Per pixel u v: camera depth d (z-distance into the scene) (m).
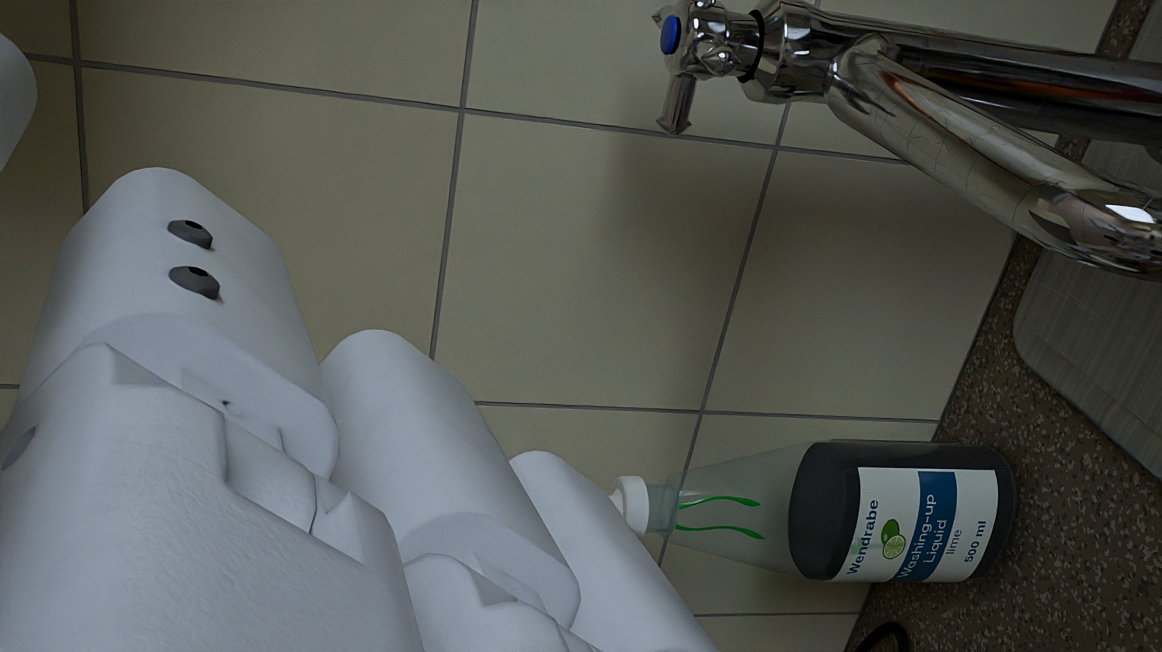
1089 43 0.463
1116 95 0.379
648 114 0.435
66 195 0.400
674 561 0.575
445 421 0.066
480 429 0.073
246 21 0.382
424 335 0.466
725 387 0.519
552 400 0.500
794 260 0.489
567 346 0.486
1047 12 0.451
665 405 0.517
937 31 0.363
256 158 0.408
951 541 0.492
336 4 0.385
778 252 0.484
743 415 0.531
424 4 0.392
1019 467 0.499
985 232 0.505
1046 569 0.477
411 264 0.446
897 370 0.538
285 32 0.386
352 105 0.406
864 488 0.473
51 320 0.052
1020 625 0.492
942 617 0.552
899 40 0.353
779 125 0.451
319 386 0.051
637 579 0.073
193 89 0.390
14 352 0.428
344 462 0.065
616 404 0.510
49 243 0.408
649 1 0.410
